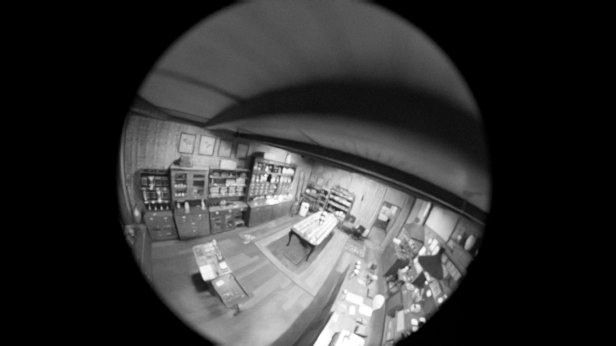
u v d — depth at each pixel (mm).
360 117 172
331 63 153
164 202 1316
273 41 113
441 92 71
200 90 315
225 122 599
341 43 98
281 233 3649
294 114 257
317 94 222
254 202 3439
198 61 127
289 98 271
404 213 3668
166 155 1228
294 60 166
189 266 1140
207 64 152
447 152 88
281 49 135
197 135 1713
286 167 4589
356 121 178
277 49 135
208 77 222
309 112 233
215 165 2322
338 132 257
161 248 937
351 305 938
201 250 1211
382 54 86
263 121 357
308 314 1186
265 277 1847
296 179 5526
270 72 219
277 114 293
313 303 1460
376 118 157
